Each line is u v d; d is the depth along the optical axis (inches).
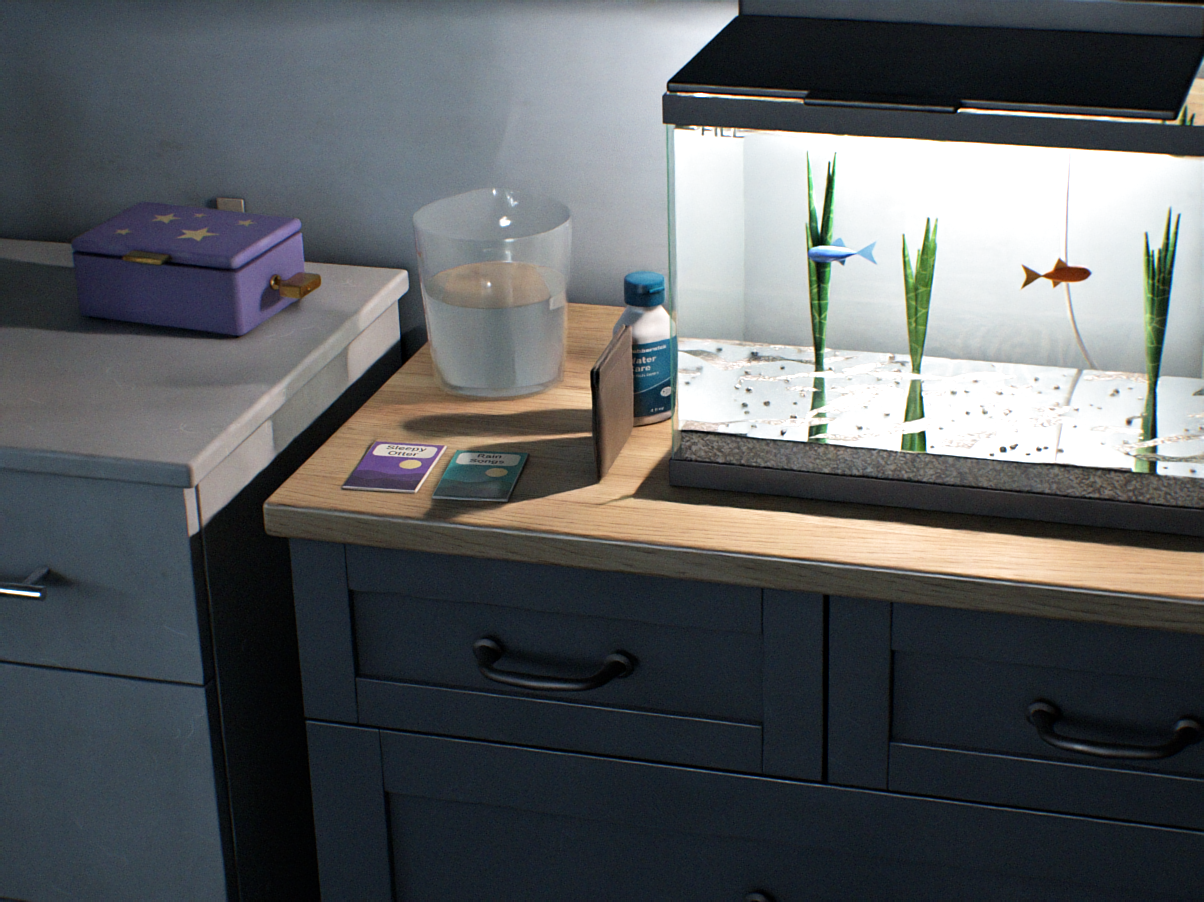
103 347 88.38
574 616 78.53
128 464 80.16
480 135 92.26
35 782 87.07
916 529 76.17
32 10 95.03
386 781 82.61
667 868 81.44
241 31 93.11
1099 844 76.52
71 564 82.92
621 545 76.14
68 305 92.01
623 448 81.80
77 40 95.04
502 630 79.44
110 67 95.13
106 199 97.48
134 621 83.18
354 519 78.27
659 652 78.24
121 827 86.86
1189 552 74.41
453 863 83.63
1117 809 75.87
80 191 97.64
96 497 81.57
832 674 76.57
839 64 75.01
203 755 84.67
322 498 79.07
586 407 84.76
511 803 81.65
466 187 93.25
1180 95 71.53
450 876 83.88
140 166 96.50
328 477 80.41
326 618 80.63
